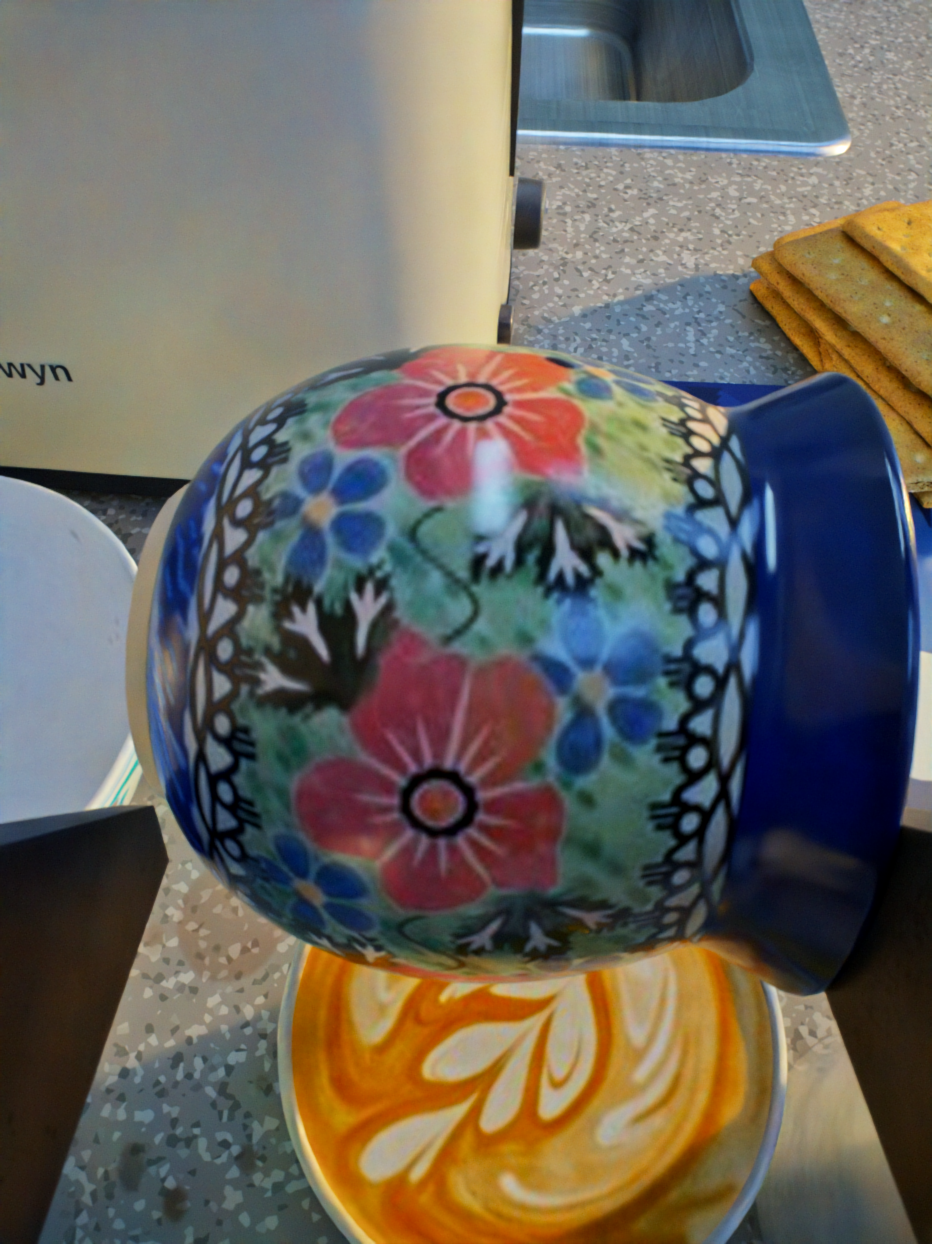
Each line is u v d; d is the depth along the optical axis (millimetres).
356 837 97
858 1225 142
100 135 197
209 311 233
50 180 206
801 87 447
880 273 326
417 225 222
